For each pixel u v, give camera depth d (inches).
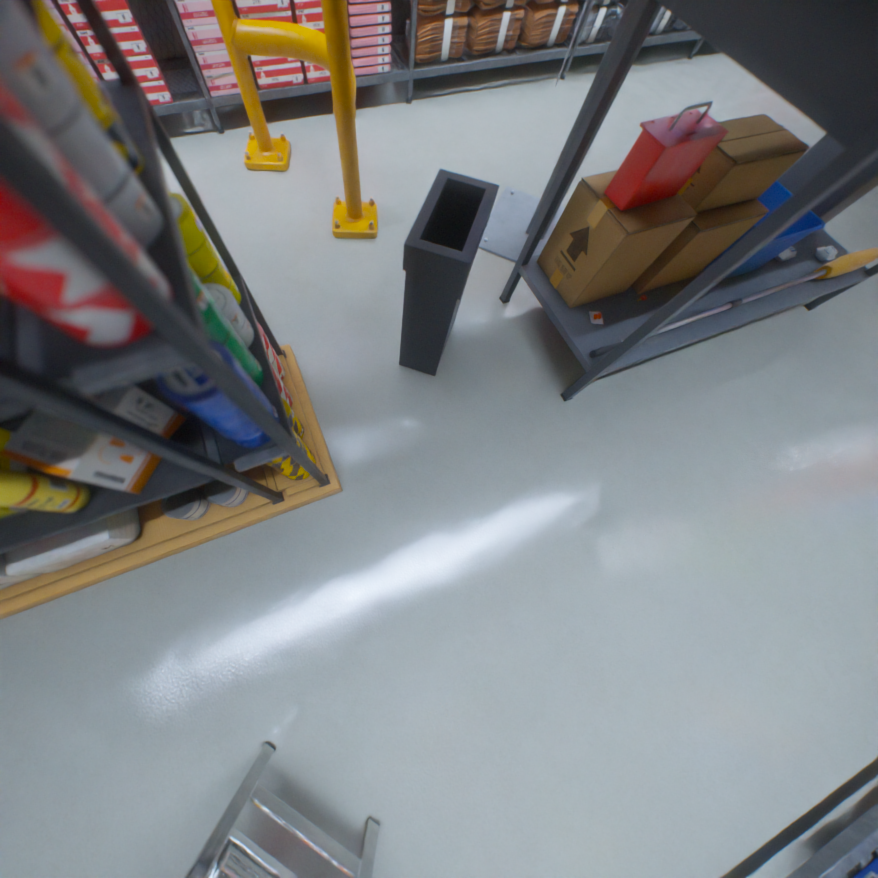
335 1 30.56
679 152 27.38
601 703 32.14
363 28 54.03
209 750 29.15
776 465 42.34
